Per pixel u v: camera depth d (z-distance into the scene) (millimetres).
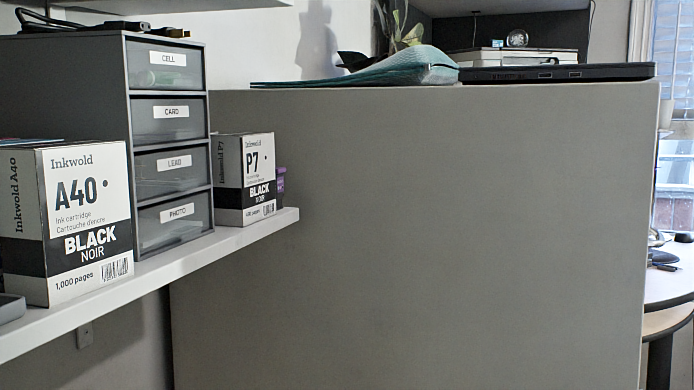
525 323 759
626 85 679
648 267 1951
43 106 546
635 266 706
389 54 1522
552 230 730
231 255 887
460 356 794
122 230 484
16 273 430
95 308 449
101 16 801
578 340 741
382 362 833
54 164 420
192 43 604
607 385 738
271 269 868
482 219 756
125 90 515
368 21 1923
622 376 731
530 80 741
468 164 751
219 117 857
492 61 1964
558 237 729
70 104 536
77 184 439
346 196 812
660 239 829
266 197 728
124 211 485
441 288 788
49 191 417
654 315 1859
